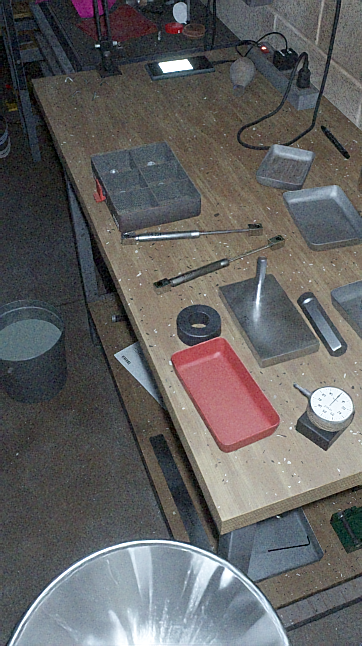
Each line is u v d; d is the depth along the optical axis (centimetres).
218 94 139.7
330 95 138.9
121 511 167.4
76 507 168.2
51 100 137.8
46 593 87.1
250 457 76.5
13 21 236.4
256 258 101.7
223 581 90.1
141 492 171.2
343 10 126.4
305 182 116.4
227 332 90.6
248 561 93.3
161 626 92.0
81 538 162.3
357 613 149.6
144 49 164.9
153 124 130.8
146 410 163.3
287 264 100.7
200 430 79.2
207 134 128.1
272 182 113.8
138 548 92.4
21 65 248.7
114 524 164.9
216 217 109.2
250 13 165.2
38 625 86.0
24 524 164.9
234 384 84.0
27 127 270.3
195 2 187.3
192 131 128.9
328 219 108.6
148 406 164.2
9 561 158.2
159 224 107.4
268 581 133.2
